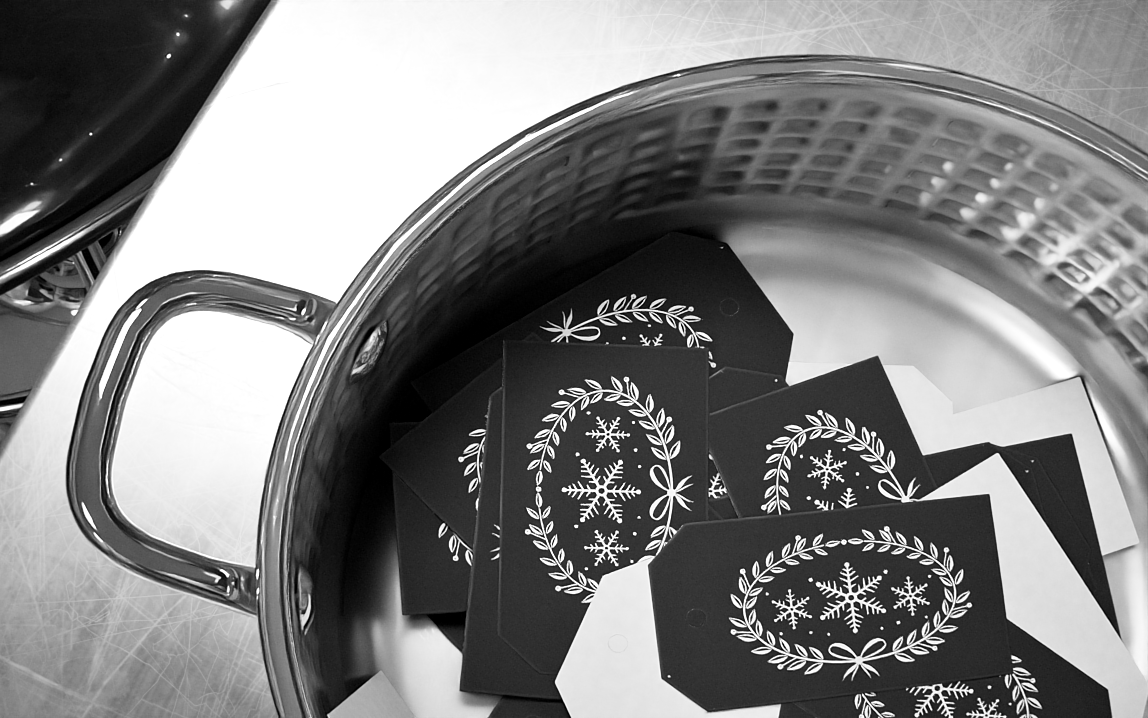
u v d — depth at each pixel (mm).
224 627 424
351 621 417
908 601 424
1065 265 426
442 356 434
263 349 444
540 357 428
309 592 345
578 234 435
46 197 723
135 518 429
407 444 419
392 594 425
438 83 467
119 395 324
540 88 469
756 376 436
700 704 413
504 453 422
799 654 418
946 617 424
